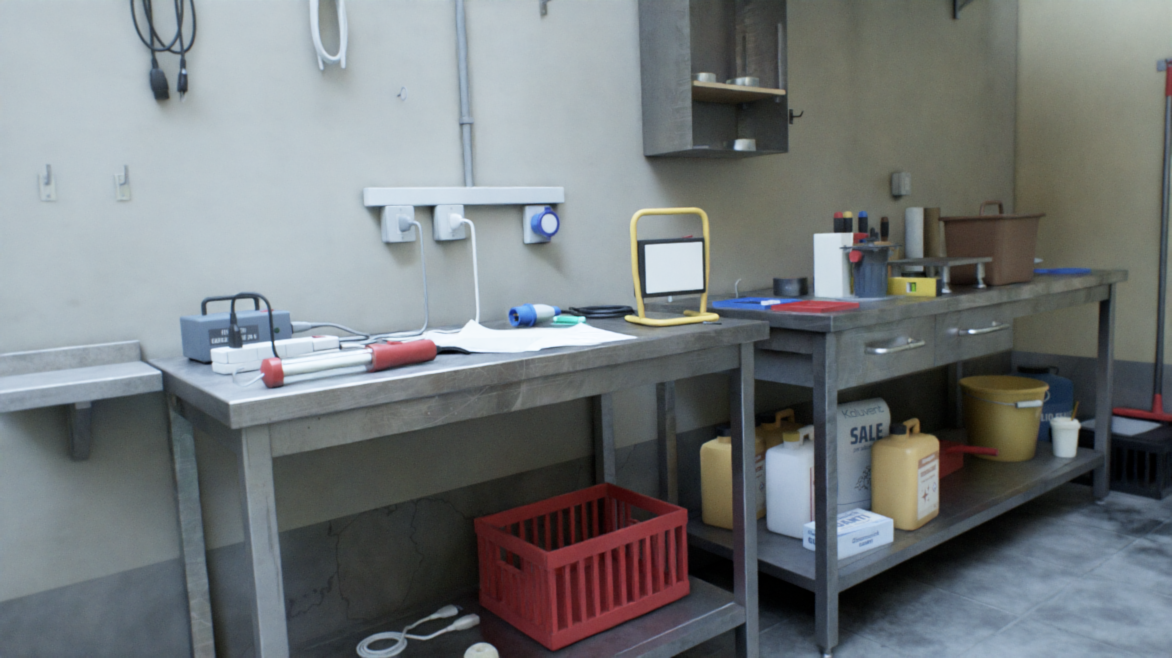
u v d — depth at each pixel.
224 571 1.747
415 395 1.328
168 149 1.628
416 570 2.022
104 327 1.582
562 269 2.228
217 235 1.694
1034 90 3.610
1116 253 3.424
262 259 1.751
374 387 1.284
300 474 1.832
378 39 1.873
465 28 2.003
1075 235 3.540
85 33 1.531
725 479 2.382
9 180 1.476
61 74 1.512
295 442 1.253
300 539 1.842
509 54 2.083
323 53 1.754
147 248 1.617
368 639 1.820
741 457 1.872
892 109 3.106
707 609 1.910
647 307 2.396
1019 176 3.697
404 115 1.923
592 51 2.239
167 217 1.635
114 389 1.421
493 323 2.025
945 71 3.309
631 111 2.336
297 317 1.804
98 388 1.406
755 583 1.921
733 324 1.805
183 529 1.634
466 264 2.049
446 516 2.063
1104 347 2.956
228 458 1.736
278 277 1.774
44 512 1.543
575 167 2.231
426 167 1.966
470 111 2.027
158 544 1.666
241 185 1.716
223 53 1.677
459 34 1.976
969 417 3.017
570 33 2.191
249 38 1.705
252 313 1.584
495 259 2.099
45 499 1.542
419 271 1.973
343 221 1.852
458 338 1.713
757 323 1.819
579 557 1.754
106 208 1.570
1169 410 3.332
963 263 2.318
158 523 1.663
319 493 1.861
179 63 1.629
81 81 1.532
